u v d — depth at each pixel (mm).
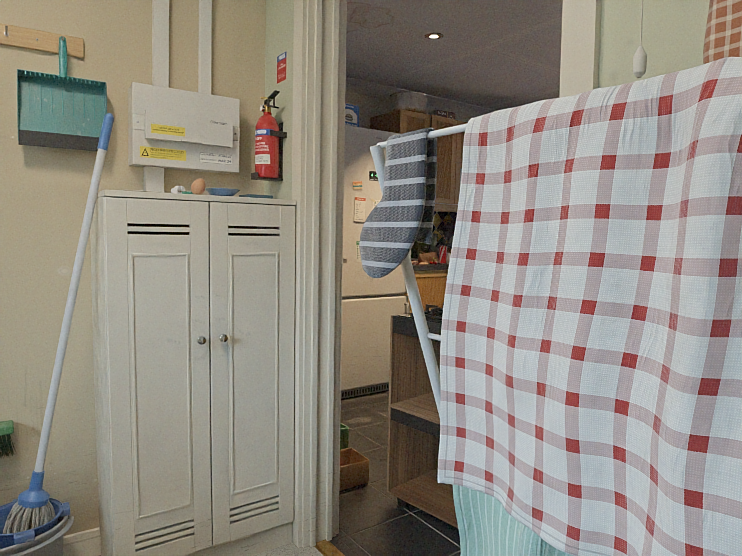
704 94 304
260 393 1788
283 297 1810
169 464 1628
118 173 1770
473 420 484
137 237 1526
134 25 1760
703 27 764
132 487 1569
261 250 1751
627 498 360
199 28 1872
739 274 292
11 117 1583
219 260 1672
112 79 1735
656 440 331
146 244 1542
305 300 1824
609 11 884
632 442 354
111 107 1741
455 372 491
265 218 1750
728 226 289
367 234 604
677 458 311
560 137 390
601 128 360
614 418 364
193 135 1783
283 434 1850
